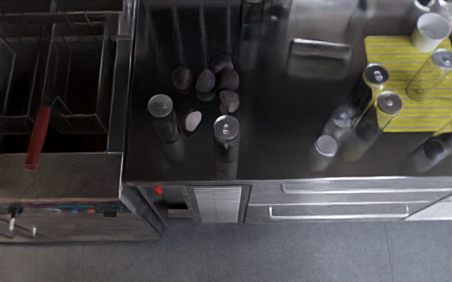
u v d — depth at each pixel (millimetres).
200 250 1924
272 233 1951
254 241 1938
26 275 1885
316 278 1874
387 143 1149
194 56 1258
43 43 1286
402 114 1178
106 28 1212
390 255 1910
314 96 1205
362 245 1928
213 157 1137
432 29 1266
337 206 1546
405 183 1271
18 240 1752
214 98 1204
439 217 1813
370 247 1924
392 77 1223
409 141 1151
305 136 1158
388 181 1140
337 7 1324
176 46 1272
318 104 1195
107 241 1941
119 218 1352
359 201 1478
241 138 1157
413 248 1921
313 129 1166
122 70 1241
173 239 1943
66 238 1714
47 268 1896
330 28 1294
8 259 1912
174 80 1192
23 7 1262
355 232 1950
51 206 1176
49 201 1130
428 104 1189
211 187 1300
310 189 1204
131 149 1147
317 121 1175
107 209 1195
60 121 1136
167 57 1257
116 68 1244
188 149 1146
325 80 1225
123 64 1249
